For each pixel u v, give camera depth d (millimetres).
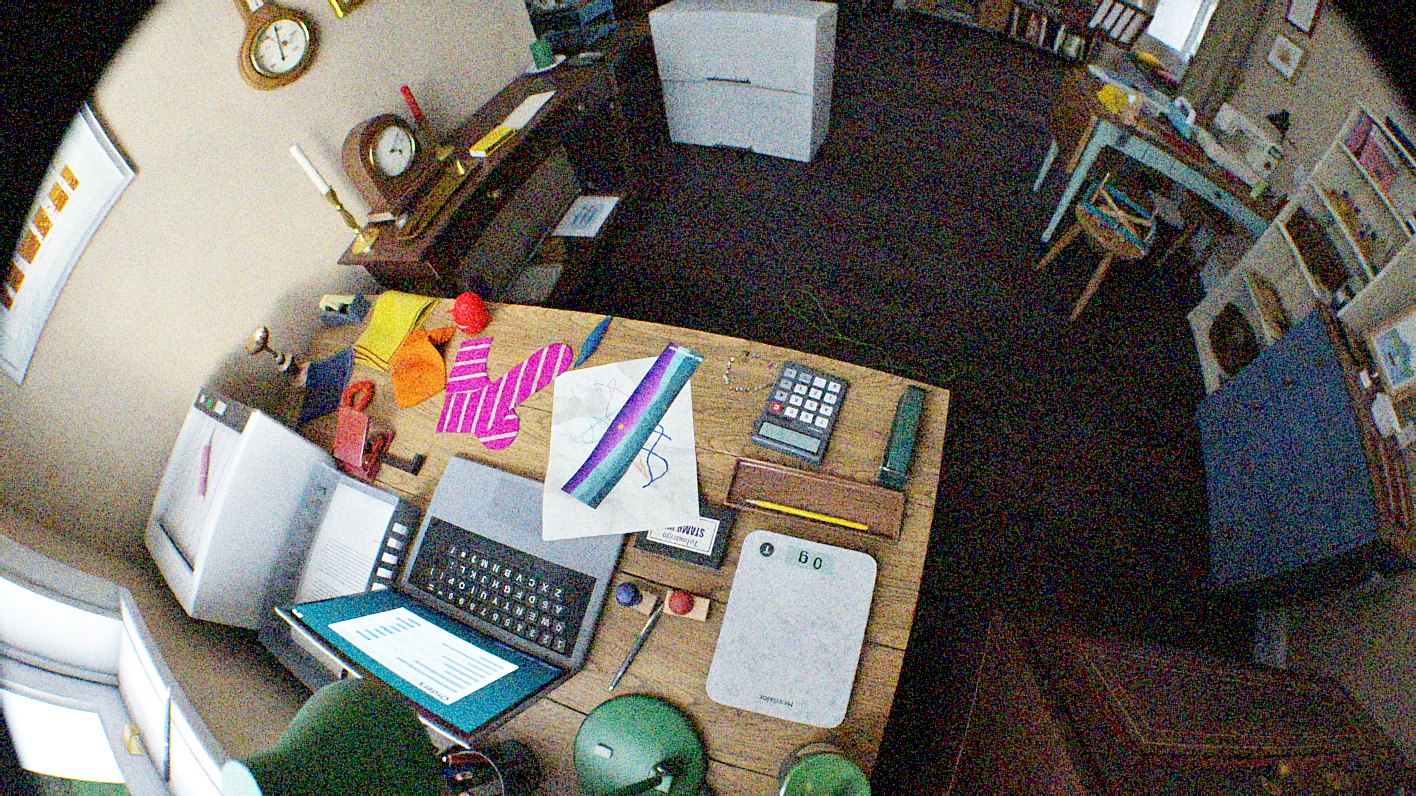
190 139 284
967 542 1347
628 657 560
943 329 1598
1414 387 387
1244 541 1033
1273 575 872
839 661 541
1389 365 488
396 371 681
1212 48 943
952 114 2164
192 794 210
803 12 1271
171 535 460
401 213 854
